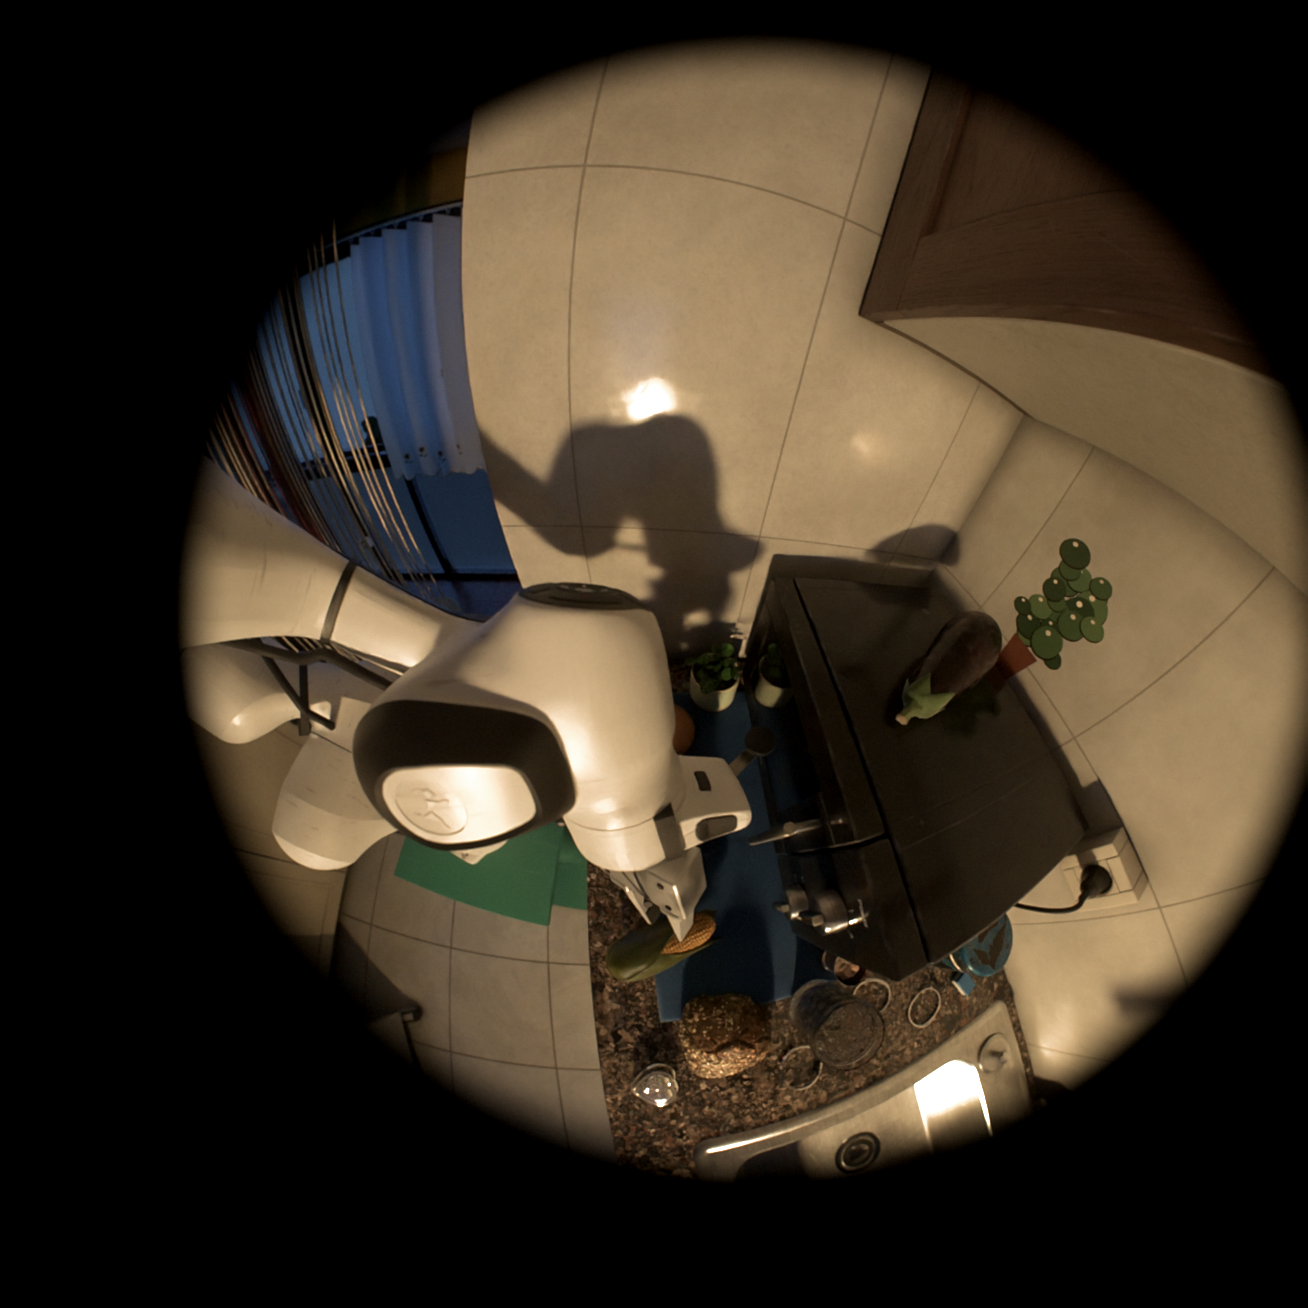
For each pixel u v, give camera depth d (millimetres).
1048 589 318
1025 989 175
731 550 434
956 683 259
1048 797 224
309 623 83
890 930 138
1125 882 126
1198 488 101
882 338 250
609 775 127
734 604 514
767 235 167
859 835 191
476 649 102
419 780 70
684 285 194
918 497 416
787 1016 197
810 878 249
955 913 144
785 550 451
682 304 207
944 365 273
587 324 200
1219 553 111
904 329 211
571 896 731
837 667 311
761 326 234
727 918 288
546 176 85
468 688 94
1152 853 127
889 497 409
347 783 126
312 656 86
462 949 445
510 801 92
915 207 116
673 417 289
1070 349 92
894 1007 203
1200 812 95
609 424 278
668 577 448
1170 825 120
